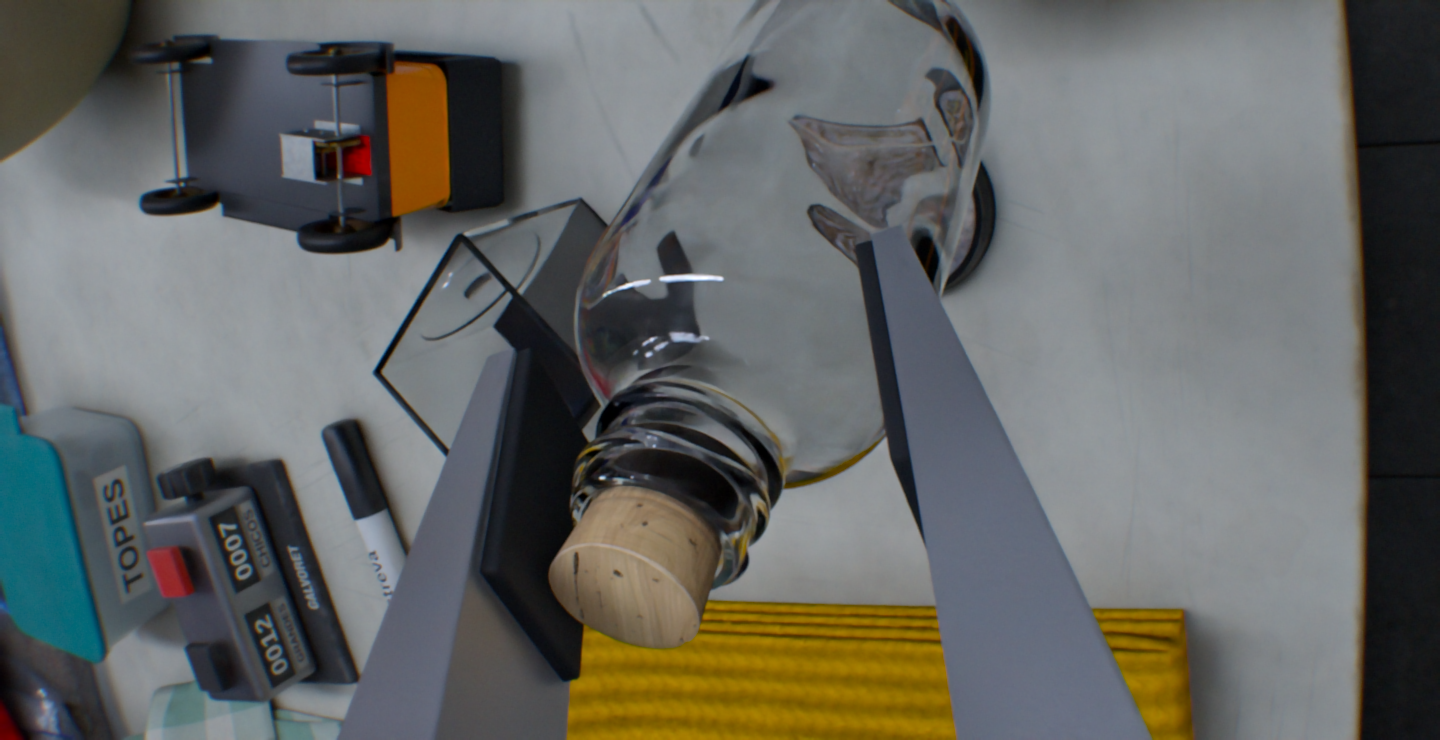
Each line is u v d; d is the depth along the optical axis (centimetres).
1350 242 37.5
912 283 12.0
